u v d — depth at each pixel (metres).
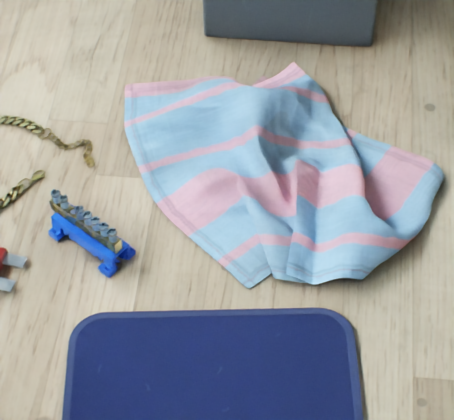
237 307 0.647
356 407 0.600
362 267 0.646
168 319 0.638
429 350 0.627
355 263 0.645
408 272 0.662
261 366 0.617
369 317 0.642
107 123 0.742
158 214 0.692
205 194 0.691
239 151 0.720
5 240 0.680
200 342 0.628
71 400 0.605
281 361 0.619
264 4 0.765
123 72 0.774
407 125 0.739
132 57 0.783
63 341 0.633
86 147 0.725
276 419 0.596
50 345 0.631
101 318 0.639
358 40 0.782
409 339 0.632
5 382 0.616
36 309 0.647
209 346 0.626
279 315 0.639
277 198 0.691
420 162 0.705
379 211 0.687
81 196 0.702
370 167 0.713
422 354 0.626
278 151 0.716
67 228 0.666
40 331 0.637
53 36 0.798
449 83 0.764
